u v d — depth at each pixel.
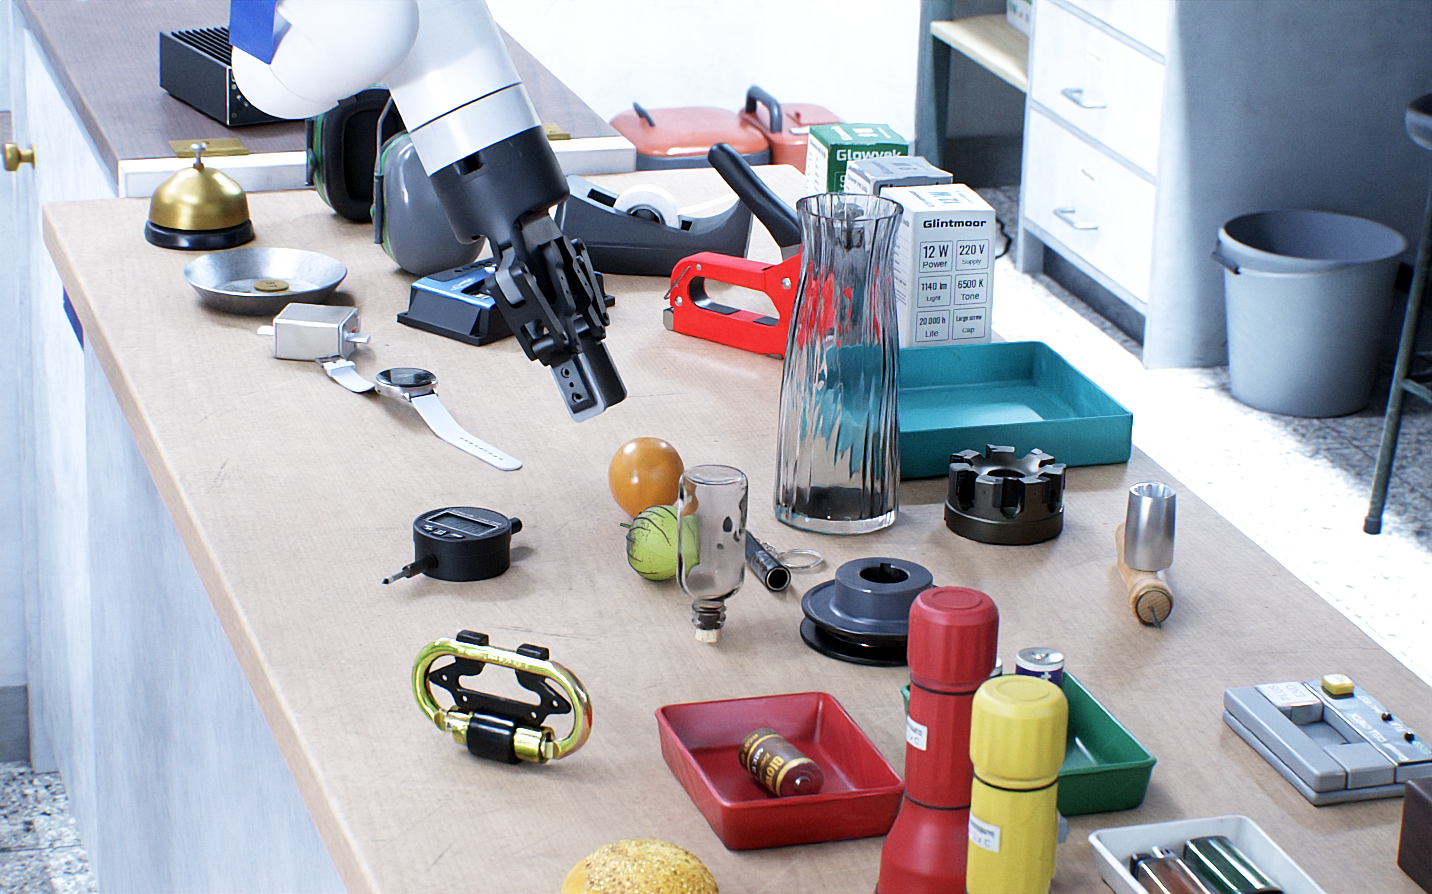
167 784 2.692
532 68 3.369
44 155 3.621
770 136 5.986
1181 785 1.944
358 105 2.888
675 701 2.031
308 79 2.103
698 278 2.665
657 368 2.597
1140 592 2.153
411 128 2.173
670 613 2.155
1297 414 5.322
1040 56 5.833
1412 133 4.620
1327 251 5.468
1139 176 5.495
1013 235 6.202
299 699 2.016
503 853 1.839
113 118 3.147
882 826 1.867
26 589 3.946
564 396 2.175
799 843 1.857
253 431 2.440
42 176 3.649
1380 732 1.968
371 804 1.889
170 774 2.673
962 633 1.706
